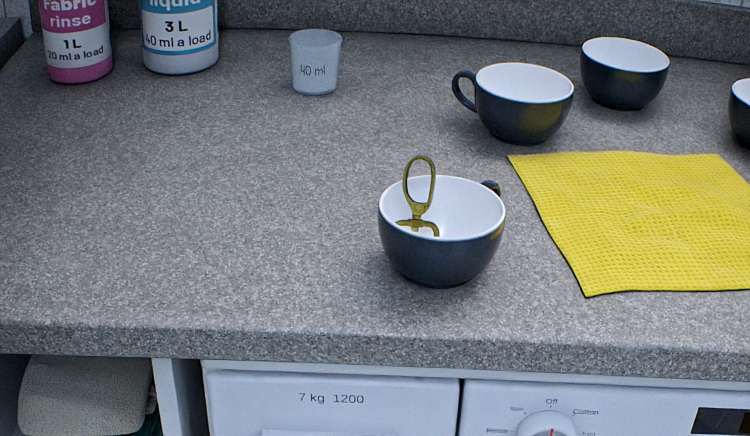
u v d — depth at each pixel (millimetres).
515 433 850
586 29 1222
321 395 815
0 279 769
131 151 942
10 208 852
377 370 801
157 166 922
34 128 974
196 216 857
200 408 952
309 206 881
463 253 755
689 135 1063
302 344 754
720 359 776
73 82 1056
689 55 1246
